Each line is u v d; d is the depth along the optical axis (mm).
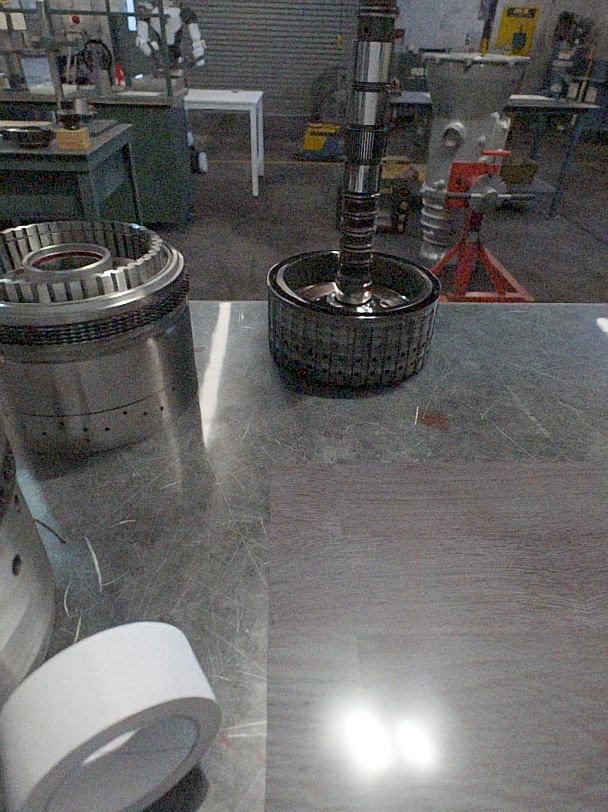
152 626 292
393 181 4004
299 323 634
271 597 413
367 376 652
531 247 3889
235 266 3409
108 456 544
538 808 305
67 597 409
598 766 323
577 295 3181
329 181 5425
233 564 439
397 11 518
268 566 438
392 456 557
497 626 398
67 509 483
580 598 420
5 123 2282
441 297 2652
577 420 619
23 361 484
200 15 8633
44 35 1897
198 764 319
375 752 326
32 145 1843
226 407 620
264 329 785
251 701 350
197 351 726
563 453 569
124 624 392
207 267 3381
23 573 323
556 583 431
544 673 370
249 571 434
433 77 2401
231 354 722
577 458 563
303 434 583
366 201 616
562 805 306
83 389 504
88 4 8530
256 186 4752
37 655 353
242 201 4700
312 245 3787
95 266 525
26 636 327
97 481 514
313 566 438
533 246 3909
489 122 2447
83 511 482
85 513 480
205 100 4342
